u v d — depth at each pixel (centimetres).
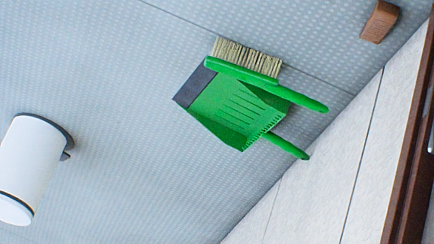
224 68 172.9
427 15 150.5
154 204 258.8
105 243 302.4
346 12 156.2
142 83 198.7
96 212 278.5
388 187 134.4
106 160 241.2
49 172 228.2
